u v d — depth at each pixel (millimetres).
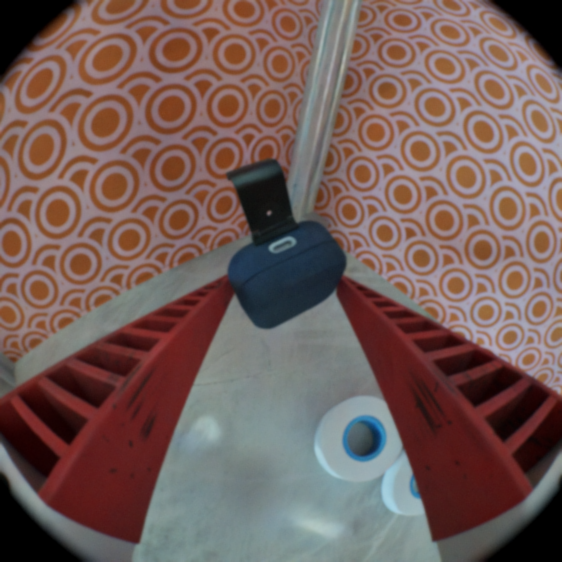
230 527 79
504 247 158
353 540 70
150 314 55
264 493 109
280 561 54
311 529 84
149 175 170
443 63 98
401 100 171
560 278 91
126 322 196
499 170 126
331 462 122
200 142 187
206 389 169
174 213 221
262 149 251
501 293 177
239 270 84
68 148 86
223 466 122
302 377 193
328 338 230
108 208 154
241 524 83
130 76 85
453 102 125
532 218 112
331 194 324
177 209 221
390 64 146
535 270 126
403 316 62
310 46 162
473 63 67
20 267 89
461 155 157
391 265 301
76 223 132
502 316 181
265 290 78
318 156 290
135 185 164
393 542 58
